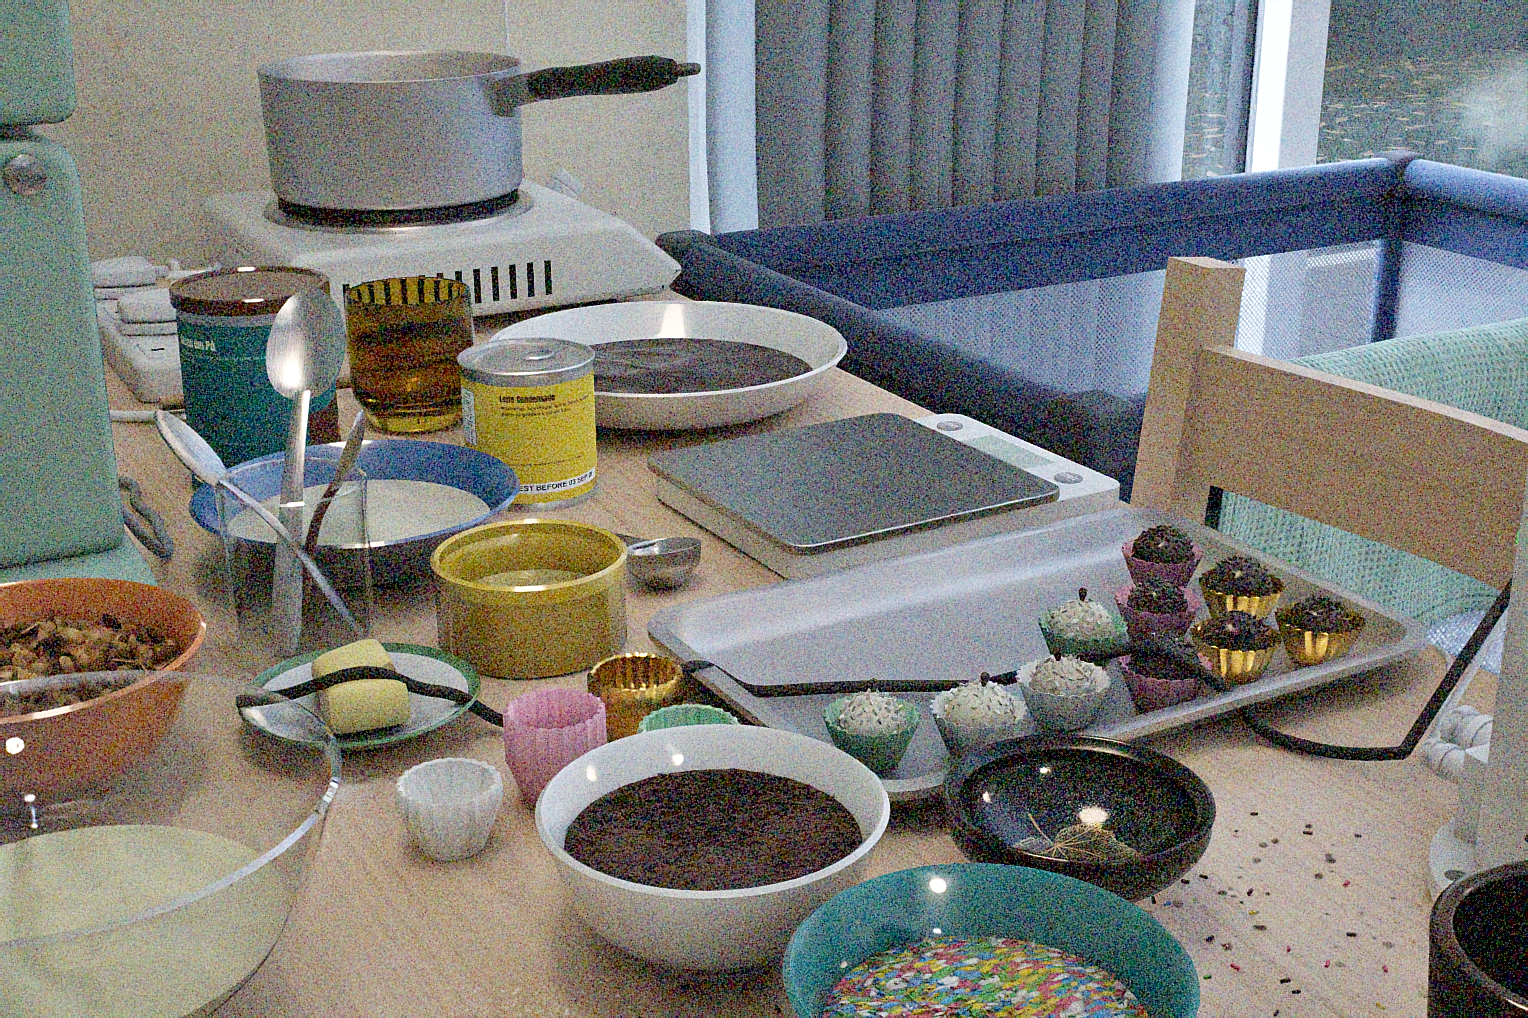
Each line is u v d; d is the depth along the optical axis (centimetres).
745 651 87.9
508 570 92.0
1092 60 205.7
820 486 102.6
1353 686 84.4
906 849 71.3
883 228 189.7
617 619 87.5
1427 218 220.5
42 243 85.0
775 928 59.9
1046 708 79.1
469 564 90.5
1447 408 93.4
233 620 92.0
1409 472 94.8
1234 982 63.1
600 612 86.1
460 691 79.5
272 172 145.5
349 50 174.9
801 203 193.5
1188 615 86.9
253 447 105.2
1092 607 84.9
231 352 103.4
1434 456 93.4
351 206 141.0
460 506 100.3
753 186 194.1
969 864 60.0
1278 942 65.3
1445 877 67.2
